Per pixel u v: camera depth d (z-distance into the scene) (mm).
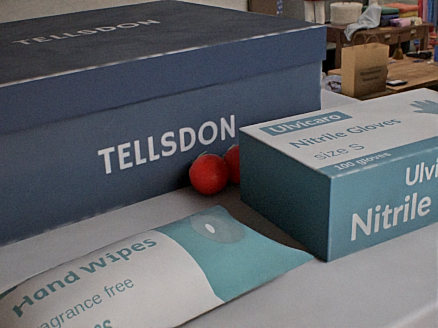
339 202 416
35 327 321
